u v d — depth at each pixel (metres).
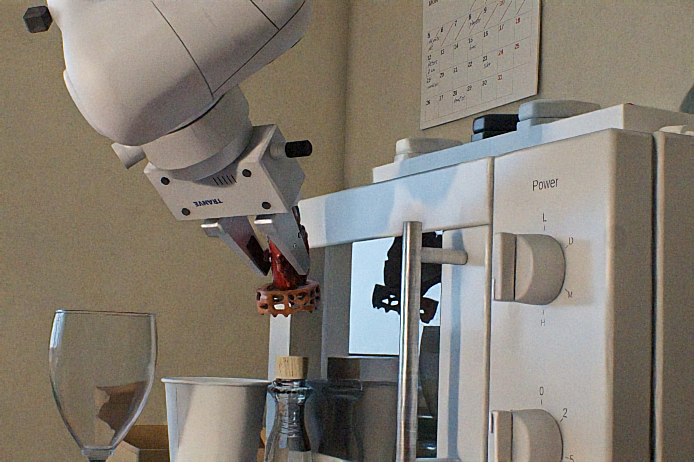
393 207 0.789
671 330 0.588
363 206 0.832
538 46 1.419
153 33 0.570
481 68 1.537
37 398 1.667
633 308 0.579
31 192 1.685
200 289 1.793
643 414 0.577
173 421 0.883
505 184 0.664
